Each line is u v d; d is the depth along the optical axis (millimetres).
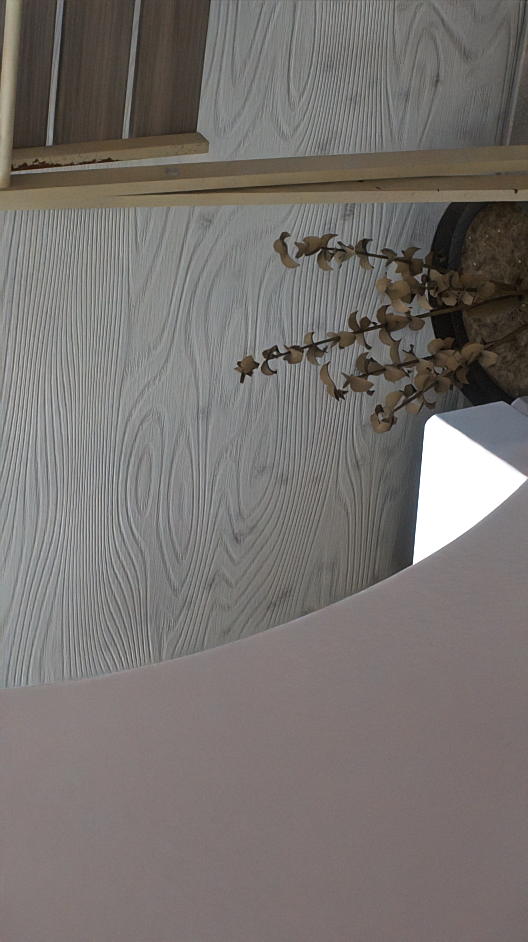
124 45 1317
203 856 93
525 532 115
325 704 102
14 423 1557
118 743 101
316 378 1683
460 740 99
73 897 91
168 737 101
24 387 1546
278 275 1612
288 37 1508
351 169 1380
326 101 1553
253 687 104
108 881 92
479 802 95
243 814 95
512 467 324
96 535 1650
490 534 115
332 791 96
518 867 90
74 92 1319
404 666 104
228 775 98
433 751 98
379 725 100
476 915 88
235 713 102
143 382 1599
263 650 106
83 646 1701
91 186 1317
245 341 1628
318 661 105
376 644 106
